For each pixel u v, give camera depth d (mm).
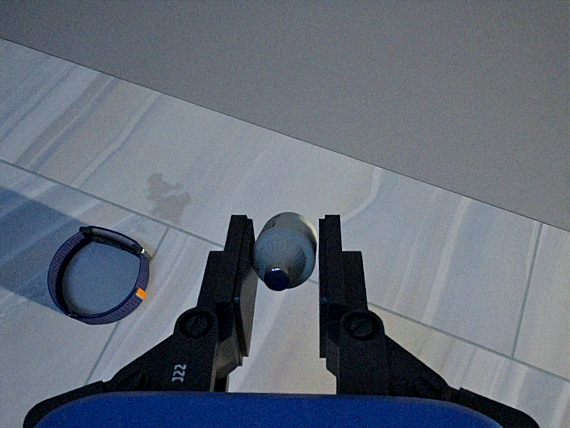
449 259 367
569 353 340
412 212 382
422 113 317
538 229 375
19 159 406
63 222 384
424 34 259
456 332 347
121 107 424
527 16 226
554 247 370
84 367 341
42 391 336
